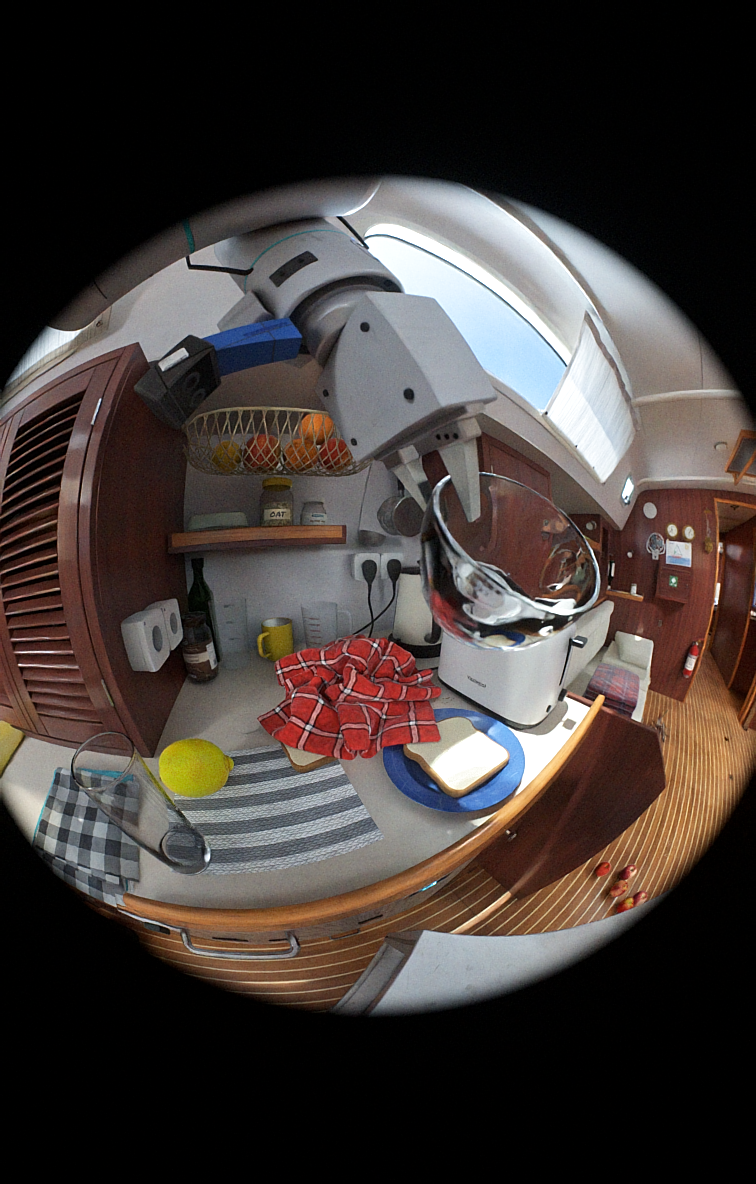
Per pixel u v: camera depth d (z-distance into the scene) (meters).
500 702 0.326
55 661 0.118
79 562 0.134
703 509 0.536
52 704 0.103
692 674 0.706
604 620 1.240
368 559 0.695
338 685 0.359
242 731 0.310
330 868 0.122
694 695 0.693
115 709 0.171
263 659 0.572
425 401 0.085
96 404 0.090
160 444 0.283
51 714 0.099
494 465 0.550
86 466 0.113
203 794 0.160
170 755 0.160
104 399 0.095
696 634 0.722
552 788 0.345
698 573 0.703
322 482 0.640
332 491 0.658
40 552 0.095
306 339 0.096
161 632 0.280
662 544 1.013
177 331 0.127
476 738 0.273
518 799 0.157
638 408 0.378
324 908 0.067
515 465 0.593
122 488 0.194
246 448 0.309
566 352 0.310
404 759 0.265
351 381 0.110
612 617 1.375
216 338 0.059
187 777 0.153
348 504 0.686
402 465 0.159
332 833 0.162
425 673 0.436
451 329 0.069
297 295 0.055
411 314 0.060
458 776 0.214
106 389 0.090
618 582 1.577
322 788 0.223
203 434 0.454
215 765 0.183
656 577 1.164
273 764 0.252
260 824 0.159
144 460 0.240
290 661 0.429
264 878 0.097
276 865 0.114
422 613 0.586
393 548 0.776
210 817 0.147
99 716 0.155
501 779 0.206
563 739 0.252
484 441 0.522
